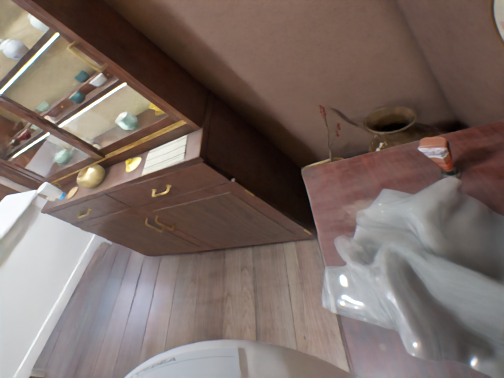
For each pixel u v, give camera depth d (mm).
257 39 908
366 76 954
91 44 714
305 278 1096
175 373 58
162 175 899
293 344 971
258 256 1288
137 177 935
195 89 1013
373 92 999
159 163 899
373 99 1022
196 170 845
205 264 1441
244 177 915
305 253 1164
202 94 1033
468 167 365
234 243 1263
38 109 1201
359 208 415
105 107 1239
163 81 878
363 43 867
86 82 1016
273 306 1097
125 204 1110
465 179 358
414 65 898
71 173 1256
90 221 1313
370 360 297
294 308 1047
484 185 342
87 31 730
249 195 914
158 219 1177
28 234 1384
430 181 382
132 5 881
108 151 1115
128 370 1291
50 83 1174
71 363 1533
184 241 1329
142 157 1023
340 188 457
